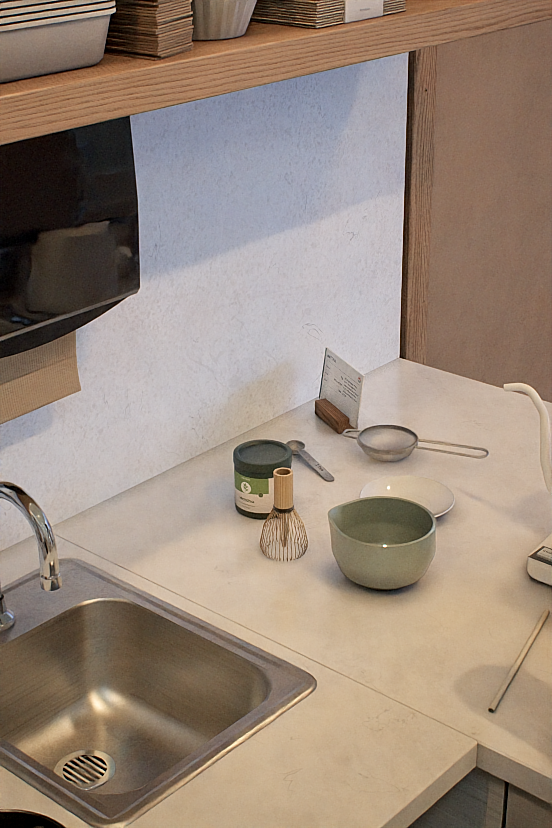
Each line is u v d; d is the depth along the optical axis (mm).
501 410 1990
